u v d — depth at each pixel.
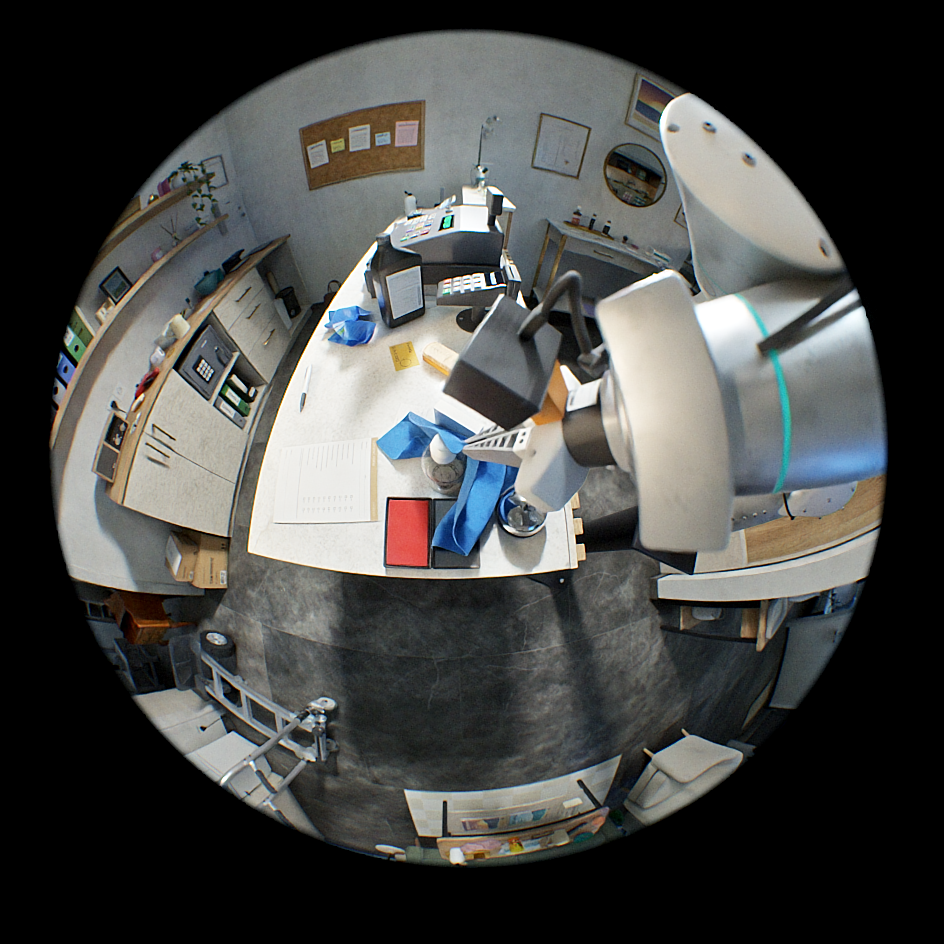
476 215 0.521
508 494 0.353
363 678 0.823
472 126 0.617
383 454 0.403
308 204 0.975
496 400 0.114
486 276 0.461
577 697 0.807
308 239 1.267
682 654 0.848
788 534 0.341
